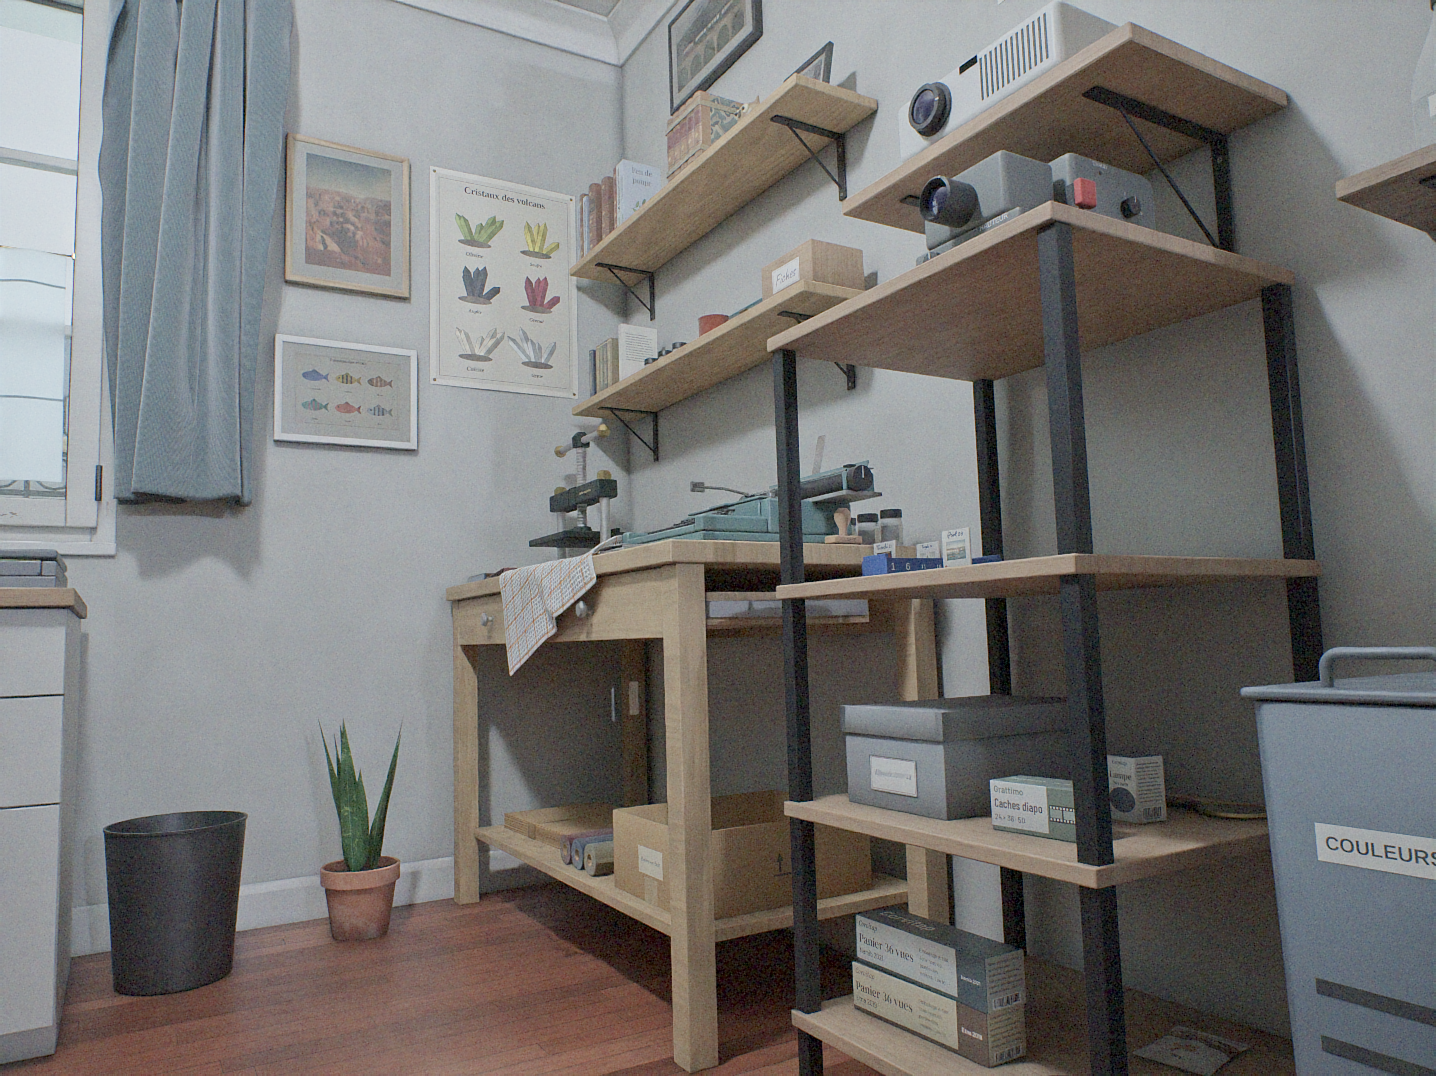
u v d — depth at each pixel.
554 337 2.814
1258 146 1.297
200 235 2.275
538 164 2.846
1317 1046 0.810
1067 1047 1.209
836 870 1.719
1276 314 1.217
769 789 2.237
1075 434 0.995
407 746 2.501
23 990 1.523
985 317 1.317
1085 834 0.962
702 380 2.434
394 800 2.472
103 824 2.160
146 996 1.840
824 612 1.741
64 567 1.985
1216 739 1.328
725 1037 1.573
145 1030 1.672
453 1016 1.697
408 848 2.477
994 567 1.061
